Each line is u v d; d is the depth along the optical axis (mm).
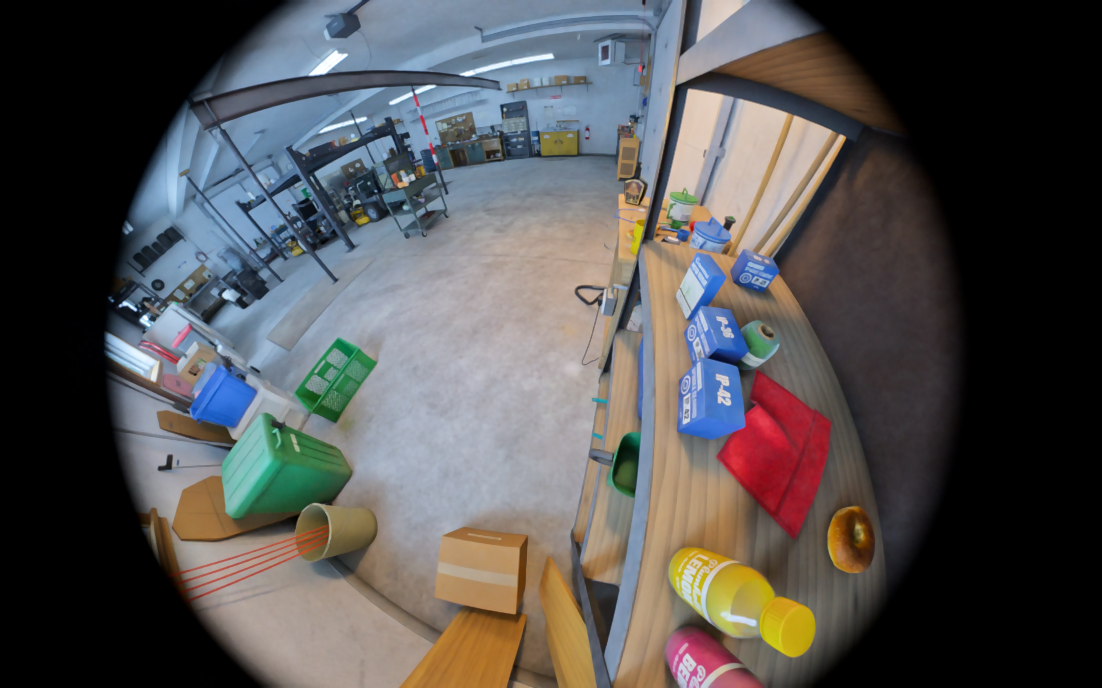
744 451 241
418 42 1860
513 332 1676
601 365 1382
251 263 4321
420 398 1408
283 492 686
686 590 135
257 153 2965
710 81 231
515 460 1137
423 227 2882
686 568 153
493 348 1603
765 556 161
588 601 295
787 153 400
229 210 3208
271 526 691
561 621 464
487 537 805
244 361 1841
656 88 1927
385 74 2010
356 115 4711
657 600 163
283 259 4220
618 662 127
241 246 3867
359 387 1501
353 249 3304
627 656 130
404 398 1416
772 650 91
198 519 359
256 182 1259
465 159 7180
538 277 2058
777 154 397
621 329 942
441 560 679
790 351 323
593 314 1713
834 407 243
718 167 861
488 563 674
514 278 2084
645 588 173
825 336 310
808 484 190
